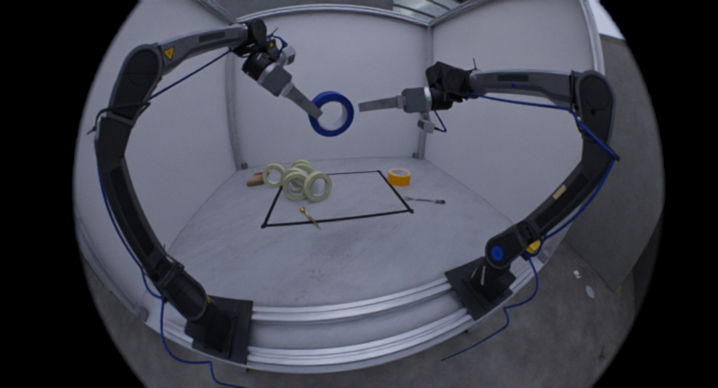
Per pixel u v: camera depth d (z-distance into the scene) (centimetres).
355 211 60.8
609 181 50.1
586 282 54.4
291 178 60.5
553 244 32.7
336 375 50.3
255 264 35.9
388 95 101.2
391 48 85.6
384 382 47.7
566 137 27.4
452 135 89.7
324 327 25.1
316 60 80.2
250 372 38.7
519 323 60.8
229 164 83.9
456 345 62.1
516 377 28.2
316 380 46.0
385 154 120.8
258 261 37.0
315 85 87.9
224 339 14.5
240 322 19.1
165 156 30.6
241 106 79.7
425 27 80.0
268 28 60.0
